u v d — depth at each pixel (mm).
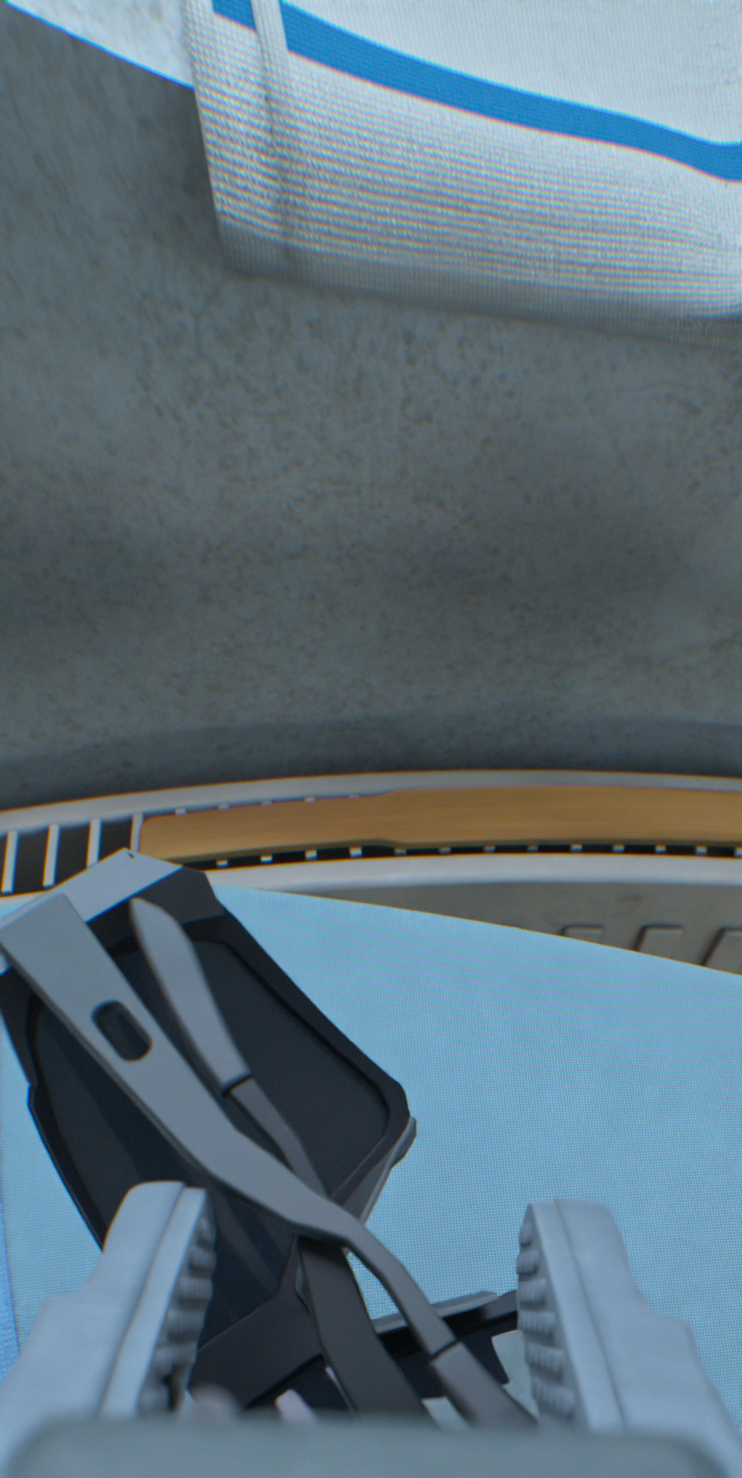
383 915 282
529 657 408
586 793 436
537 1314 148
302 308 259
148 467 292
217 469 296
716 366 285
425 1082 275
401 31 236
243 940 179
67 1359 112
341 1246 152
